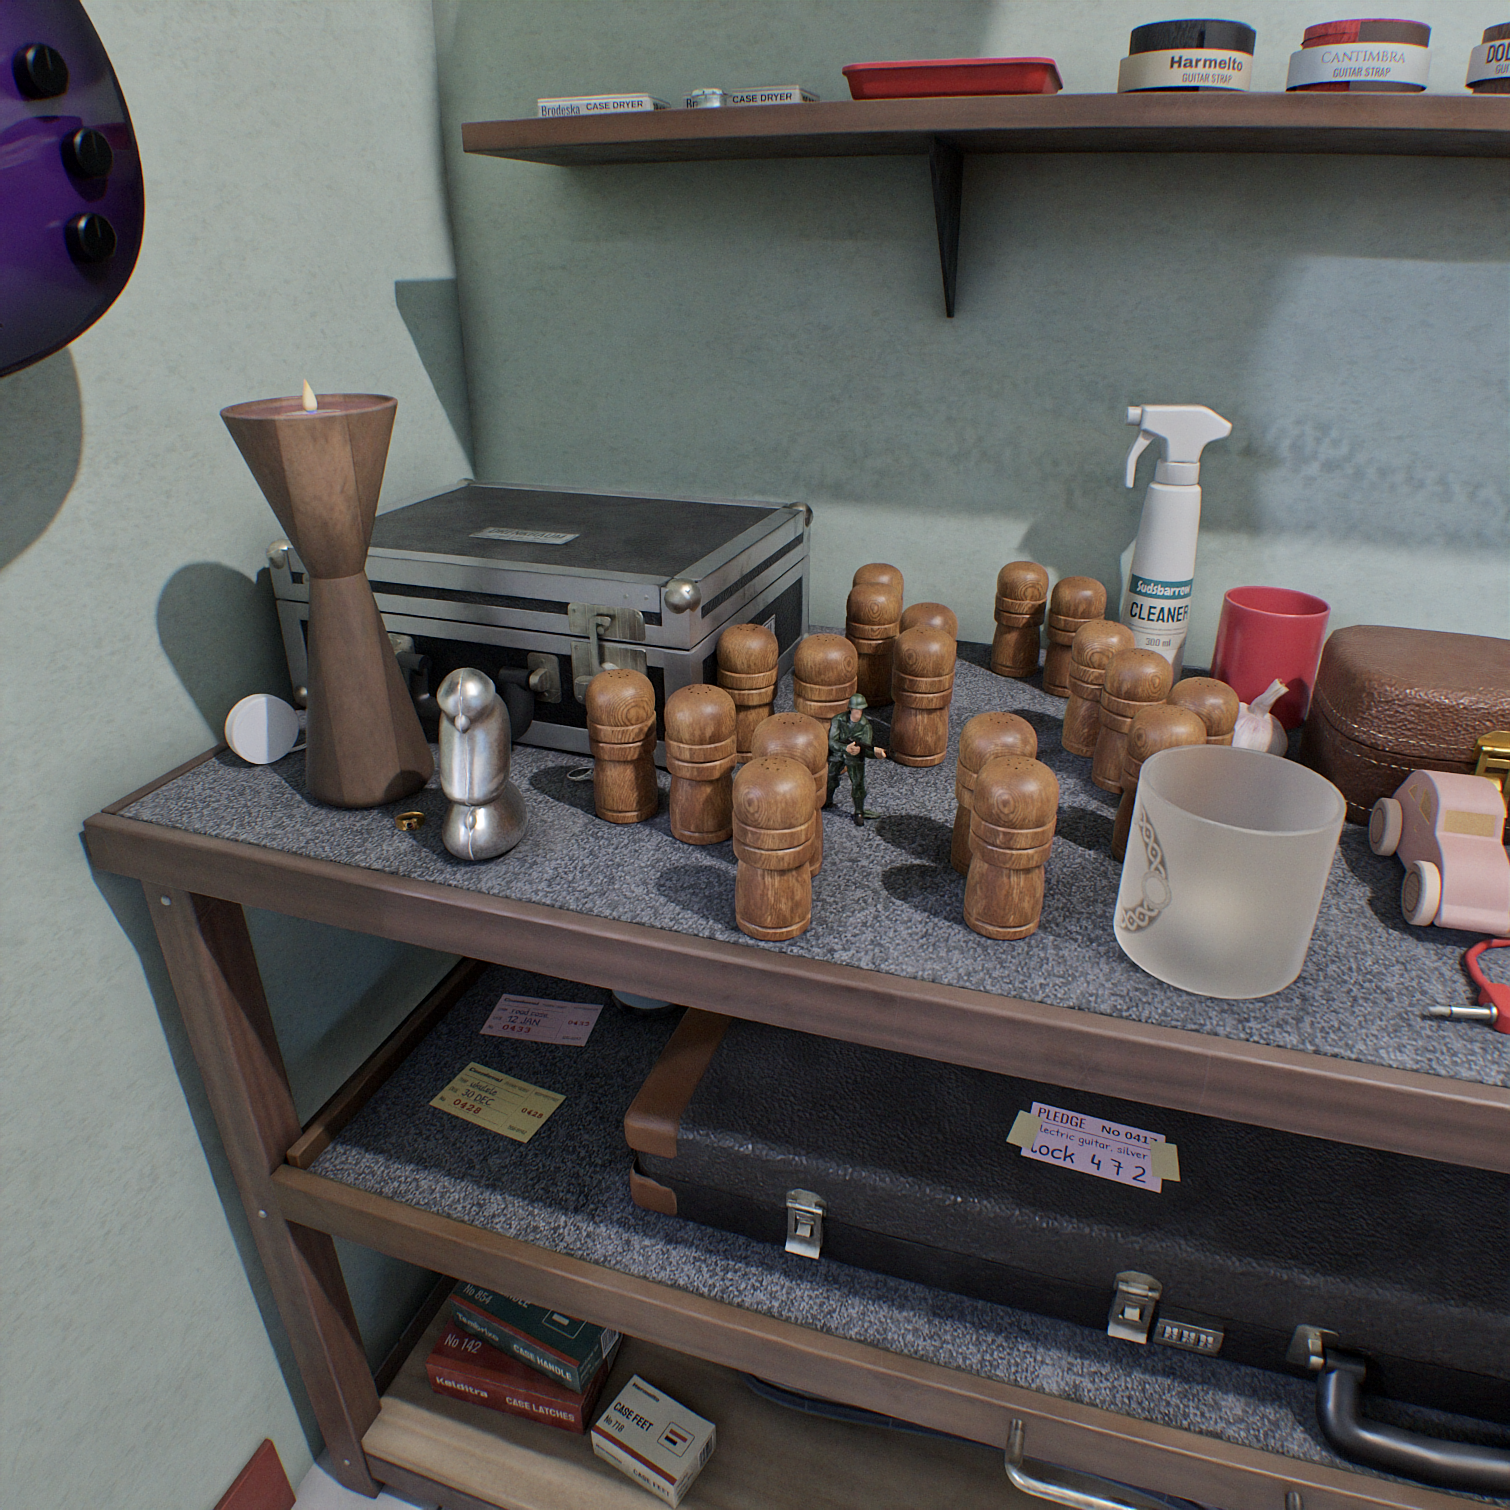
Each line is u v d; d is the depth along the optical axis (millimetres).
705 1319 712
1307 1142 730
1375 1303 620
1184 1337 669
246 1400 952
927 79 709
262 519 842
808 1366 697
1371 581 888
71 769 703
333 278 878
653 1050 970
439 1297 1155
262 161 783
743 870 572
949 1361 688
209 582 799
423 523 881
